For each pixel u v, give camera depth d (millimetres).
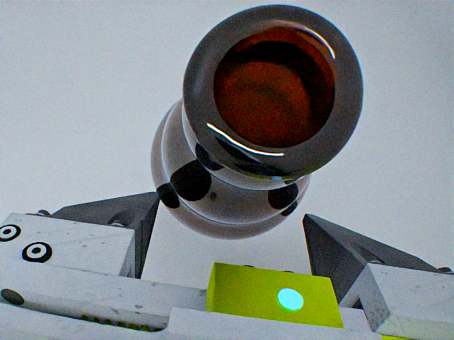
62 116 256
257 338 57
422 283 85
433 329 77
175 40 236
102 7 240
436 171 220
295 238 242
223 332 58
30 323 69
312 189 236
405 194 225
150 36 238
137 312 73
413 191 224
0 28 254
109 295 76
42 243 88
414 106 216
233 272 70
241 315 61
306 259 243
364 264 93
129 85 245
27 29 251
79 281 78
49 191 265
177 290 78
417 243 228
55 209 267
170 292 78
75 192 262
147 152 250
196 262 255
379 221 231
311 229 144
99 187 259
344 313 75
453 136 215
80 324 70
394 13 211
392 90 217
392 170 225
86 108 252
